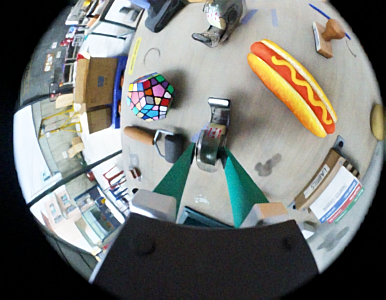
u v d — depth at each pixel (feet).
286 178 0.527
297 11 0.186
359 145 0.201
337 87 0.257
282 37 0.327
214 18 0.294
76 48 7.015
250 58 0.341
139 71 0.707
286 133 0.474
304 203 0.400
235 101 0.537
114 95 4.123
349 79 0.174
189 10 0.434
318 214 0.312
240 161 0.616
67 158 12.400
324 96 0.241
